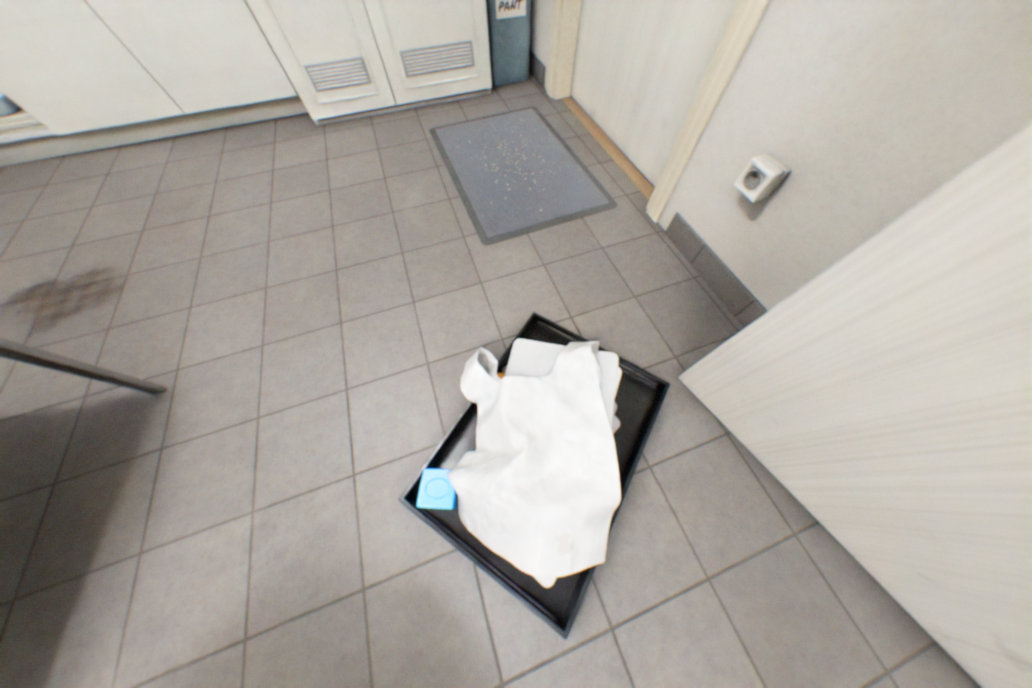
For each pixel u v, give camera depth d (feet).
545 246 3.105
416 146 3.994
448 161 3.806
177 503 2.003
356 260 3.030
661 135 3.188
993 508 1.137
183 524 1.945
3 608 1.750
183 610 1.740
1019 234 0.807
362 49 3.721
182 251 3.106
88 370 1.956
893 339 1.136
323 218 3.332
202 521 1.952
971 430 1.080
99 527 1.940
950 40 1.273
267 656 1.645
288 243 3.151
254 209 3.412
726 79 2.126
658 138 3.239
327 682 1.595
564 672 1.607
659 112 3.122
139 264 3.024
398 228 3.247
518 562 1.539
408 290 2.843
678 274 2.914
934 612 1.539
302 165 3.808
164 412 2.298
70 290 2.871
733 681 1.587
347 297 2.809
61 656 1.651
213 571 1.826
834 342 1.307
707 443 2.163
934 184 1.427
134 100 3.612
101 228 3.279
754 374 1.734
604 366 1.858
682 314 2.693
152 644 1.671
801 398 1.565
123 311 2.750
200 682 1.599
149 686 1.593
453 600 1.753
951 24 1.259
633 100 3.412
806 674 1.597
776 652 1.639
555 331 2.550
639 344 2.551
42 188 3.620
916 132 1.431
